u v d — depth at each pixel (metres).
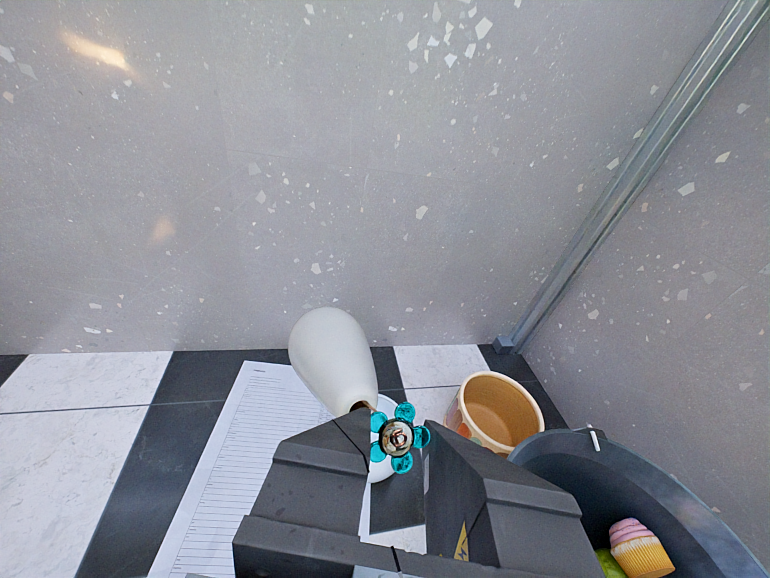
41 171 0.402
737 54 0.432
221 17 0.340
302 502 0.070
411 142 0.466
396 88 0.416
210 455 0.516
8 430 0.489
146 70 0.357
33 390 0.542
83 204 0.437
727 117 0.448
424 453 0.153
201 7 0.332
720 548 0.353
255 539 0.059
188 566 0.409
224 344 0.672
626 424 0.575
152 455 0.500
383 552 0.061
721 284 0.449
